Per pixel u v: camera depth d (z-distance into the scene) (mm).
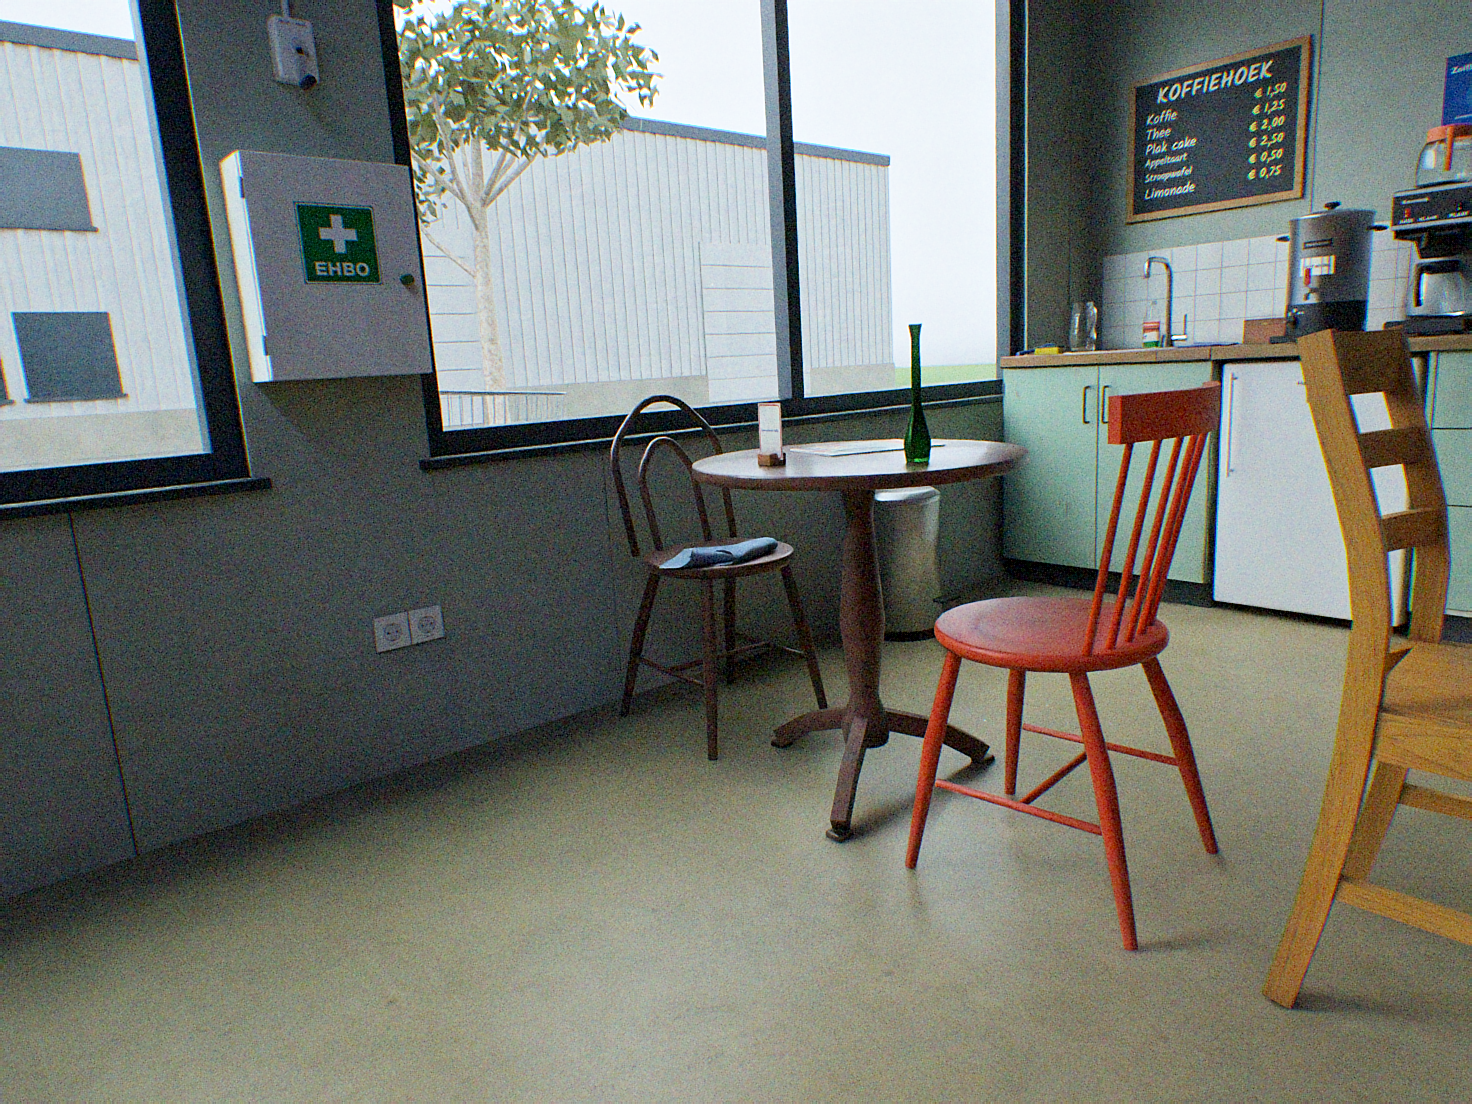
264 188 1875
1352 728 1225
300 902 1768
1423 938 1483
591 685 2691
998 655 1557
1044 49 3801
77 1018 1472
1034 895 1658
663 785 2177
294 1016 1449
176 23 1888
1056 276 4040
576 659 2648
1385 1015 1322
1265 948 1481
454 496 2356
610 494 2662
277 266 1906
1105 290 4161
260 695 2107
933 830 1903
